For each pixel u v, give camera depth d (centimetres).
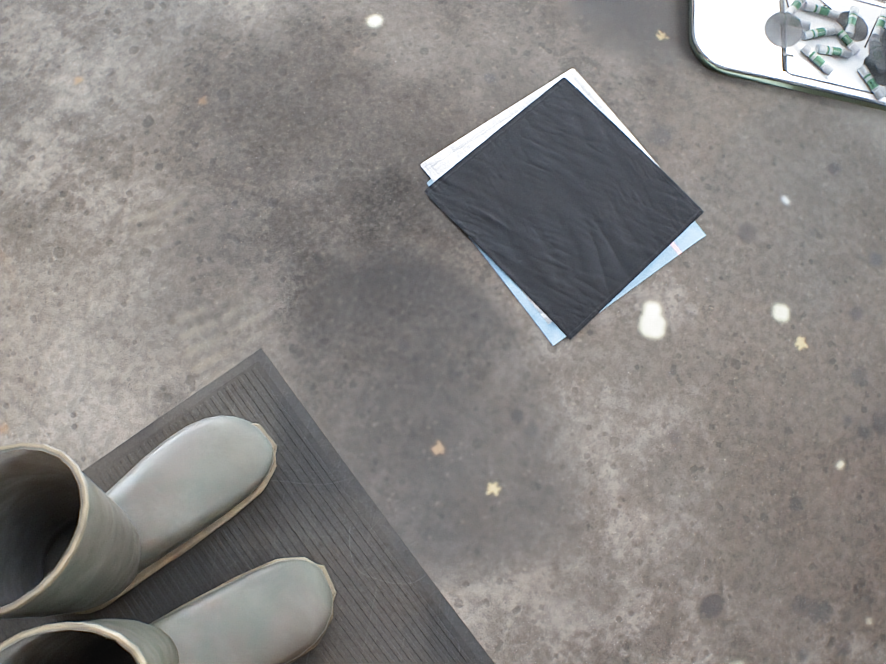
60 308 105.9
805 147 121.1
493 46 120.4
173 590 98.6
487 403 107.7
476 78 118.9
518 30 121.4
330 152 114.2
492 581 102.4
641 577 104.0
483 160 115.4
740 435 109.5
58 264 107.3
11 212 108.4
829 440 110.4
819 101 123.3
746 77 122.4
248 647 90.7
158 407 104.0
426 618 100.2
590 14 123.2
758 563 105.6
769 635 103.5
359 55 118.2
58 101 112.8
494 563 102.9
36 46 114.6
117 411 103.5
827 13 124.5
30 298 105.9
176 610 90.8
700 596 104.0
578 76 120.2
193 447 96.6
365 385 106.9
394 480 104.3
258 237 110.4
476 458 105.9
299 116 115.1
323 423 105.3
